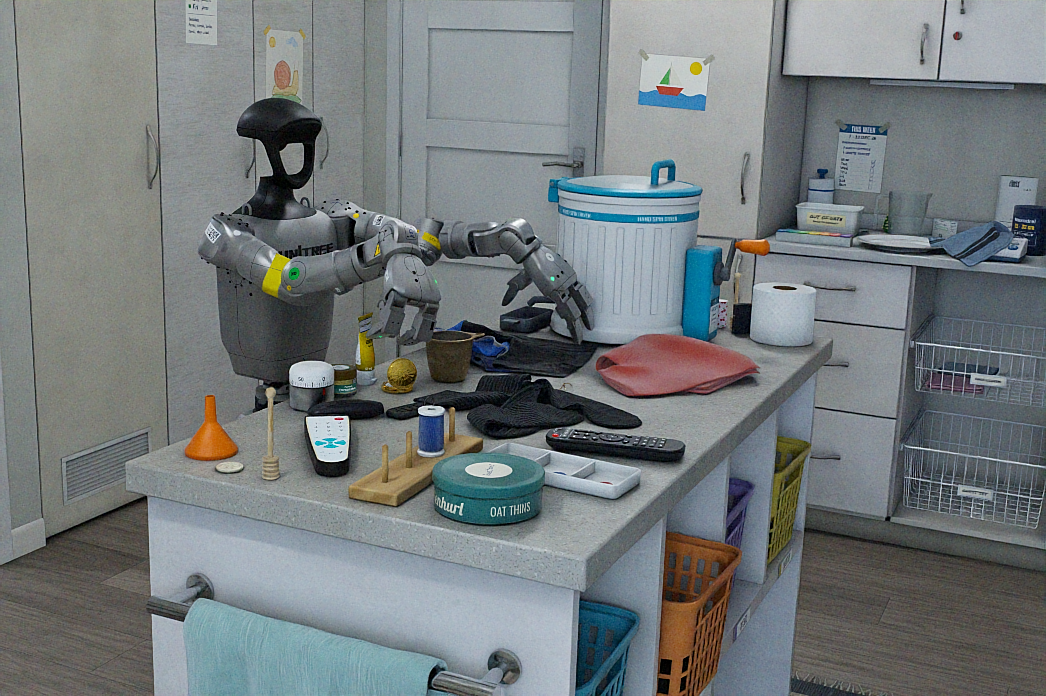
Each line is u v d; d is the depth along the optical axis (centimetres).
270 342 214.6
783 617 246.4
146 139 378.3
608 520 138.6
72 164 352.6
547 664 134.6
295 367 176.3
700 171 380.0
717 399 189.9
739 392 194.4
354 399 174.8
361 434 166.8
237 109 415.4
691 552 185.3
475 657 138.4
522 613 134.7
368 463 155.1
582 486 146.5
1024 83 352.1
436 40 470.1
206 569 153.0
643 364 199.5
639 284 219.1
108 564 347.8
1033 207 370.6
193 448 154.8
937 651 312.1
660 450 158.1
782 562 227.0
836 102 409.8
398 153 483.5
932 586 351.3
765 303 226.9
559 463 155.9
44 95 340.5
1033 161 387.8
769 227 388.9
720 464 184.0
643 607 161.0
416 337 186.2
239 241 202.1
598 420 174.9
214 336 419.0
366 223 226.3
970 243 355.9
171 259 395.0
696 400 189.0
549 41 451.0
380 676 133.9
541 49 452.8
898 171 405.5
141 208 379.9
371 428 169.6
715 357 203.1
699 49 373.2
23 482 350.6
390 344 500.3
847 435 375.7
